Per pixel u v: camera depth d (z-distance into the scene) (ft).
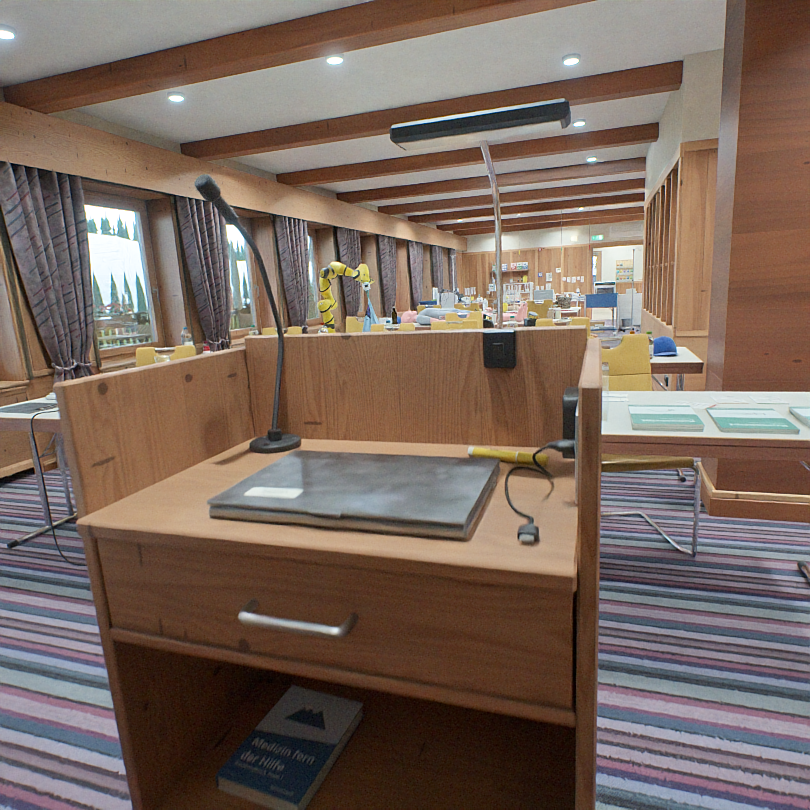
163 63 11.801
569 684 1.843
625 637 6.509
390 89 14.872
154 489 2.645
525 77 14.557
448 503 2.067
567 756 2.945
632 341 9.096
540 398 2.911
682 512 9.805
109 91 12.470
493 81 14.715
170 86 12.381
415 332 3.053
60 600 8.045
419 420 3.151
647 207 24.356
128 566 2.373
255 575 2.165
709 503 9.572
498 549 1.856
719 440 5.699
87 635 7.153
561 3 9.651
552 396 2.890
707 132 13.836
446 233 49.388
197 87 13.962
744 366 9.028
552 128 2.261
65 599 8.065
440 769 2.910
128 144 16.036
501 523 2.055
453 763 2.942
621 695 5.613
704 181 14.073
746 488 9.401
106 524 2.268
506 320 23.114
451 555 1.833
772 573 7.690
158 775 2.788
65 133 14.146
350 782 2.864
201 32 11.097
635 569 7.998
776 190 8.402
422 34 10.534
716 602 7.093
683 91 13.839
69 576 8.747
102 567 2.424
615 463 7.879
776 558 8.079
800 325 8.669
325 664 2.169
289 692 3.412
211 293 19.785
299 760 2.910
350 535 2.026
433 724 3.212
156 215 18.734
